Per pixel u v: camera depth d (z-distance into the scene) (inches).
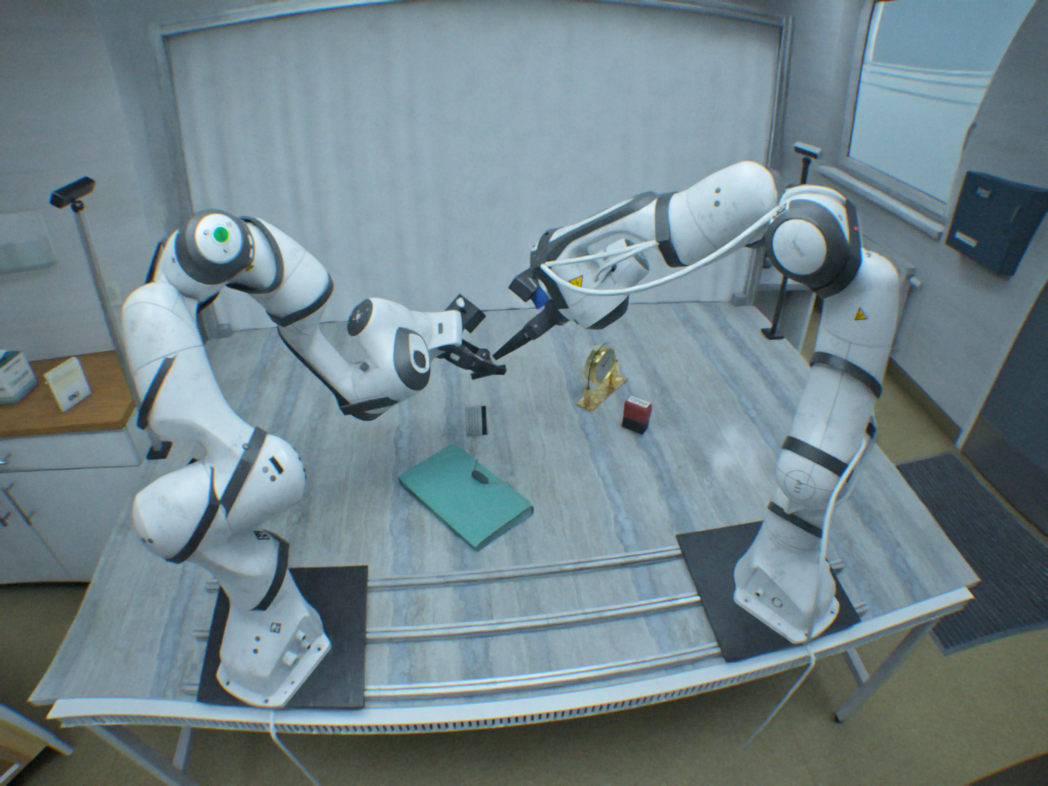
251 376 62.74
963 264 89.70
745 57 59.48
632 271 37.76
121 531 42.50
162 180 59.04
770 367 64.92
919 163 101.74
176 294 26.46
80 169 49.99
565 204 68.67
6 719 43.45
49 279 56.08
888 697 56.27
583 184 67.22
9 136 46.71
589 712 33.67
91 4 42.05
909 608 36.63
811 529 32.66
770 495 47.84
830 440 28.14
